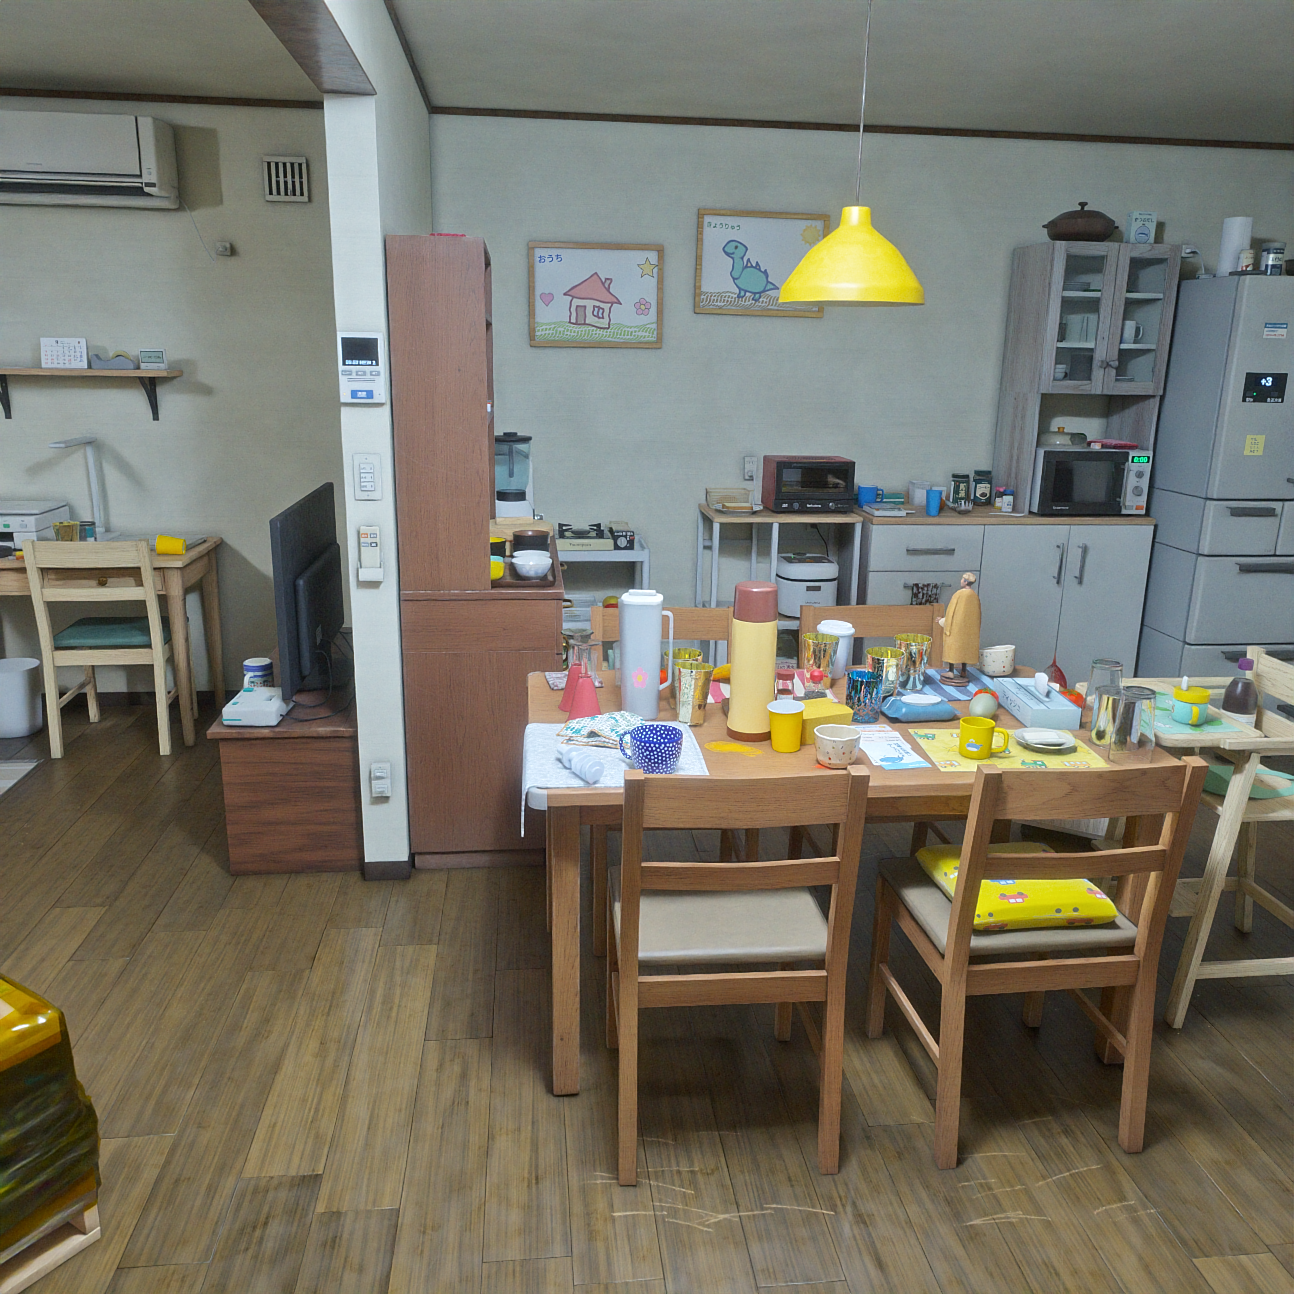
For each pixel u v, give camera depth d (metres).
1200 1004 2.637
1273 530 4.255
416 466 2.932
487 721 3.140
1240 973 2.532
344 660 3.726
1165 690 2.732
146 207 4.149
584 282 4.420
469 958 2.777
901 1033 2.502
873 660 2.531
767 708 2.322
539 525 3.506
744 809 1.836
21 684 4.218
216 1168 2.053
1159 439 4.547
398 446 2.913
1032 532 4.437
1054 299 4.271
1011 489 4.582
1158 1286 1.830
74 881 3.135
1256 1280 1.846
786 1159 2.104
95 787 3.799
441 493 2.958
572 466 4.612
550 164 4.297
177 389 4.359
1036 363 4.385
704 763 2.191
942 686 2.740
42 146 3.864
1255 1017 2.589
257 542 4.549
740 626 2.278
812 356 4.605
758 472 4.708
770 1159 2.103
